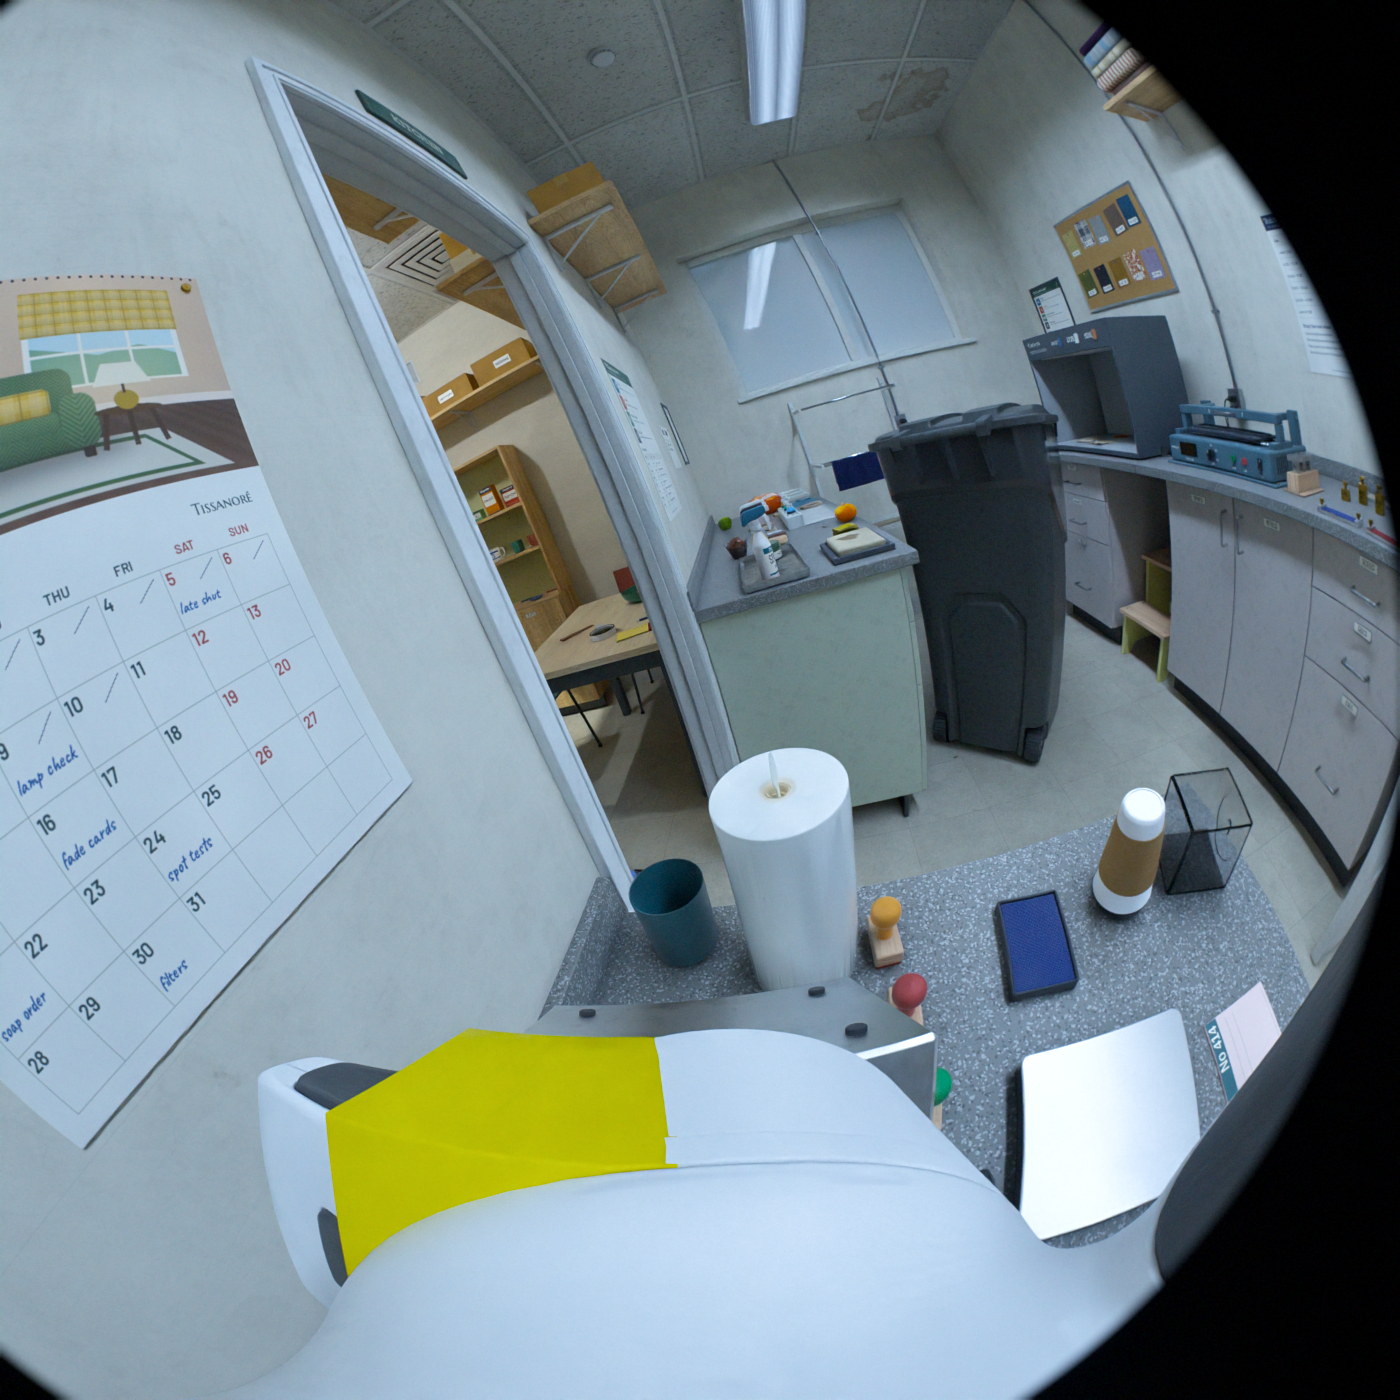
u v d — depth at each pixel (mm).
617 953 474
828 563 1243
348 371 350
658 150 1517
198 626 214
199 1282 71
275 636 256
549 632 3223
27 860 115
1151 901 167
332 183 753
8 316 101
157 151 154
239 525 244
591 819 517
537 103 1055
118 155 125
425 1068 56
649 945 467
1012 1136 124
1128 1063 88
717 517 2841
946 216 1371
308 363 310
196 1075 144
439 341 2900
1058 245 834
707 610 1330
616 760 2647
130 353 177
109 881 146
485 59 753
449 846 344
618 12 568
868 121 1100
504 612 468
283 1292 99
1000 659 1188
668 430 2291
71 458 152
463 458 3243
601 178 1008
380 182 573
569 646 2214
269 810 229
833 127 1225
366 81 455
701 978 401
